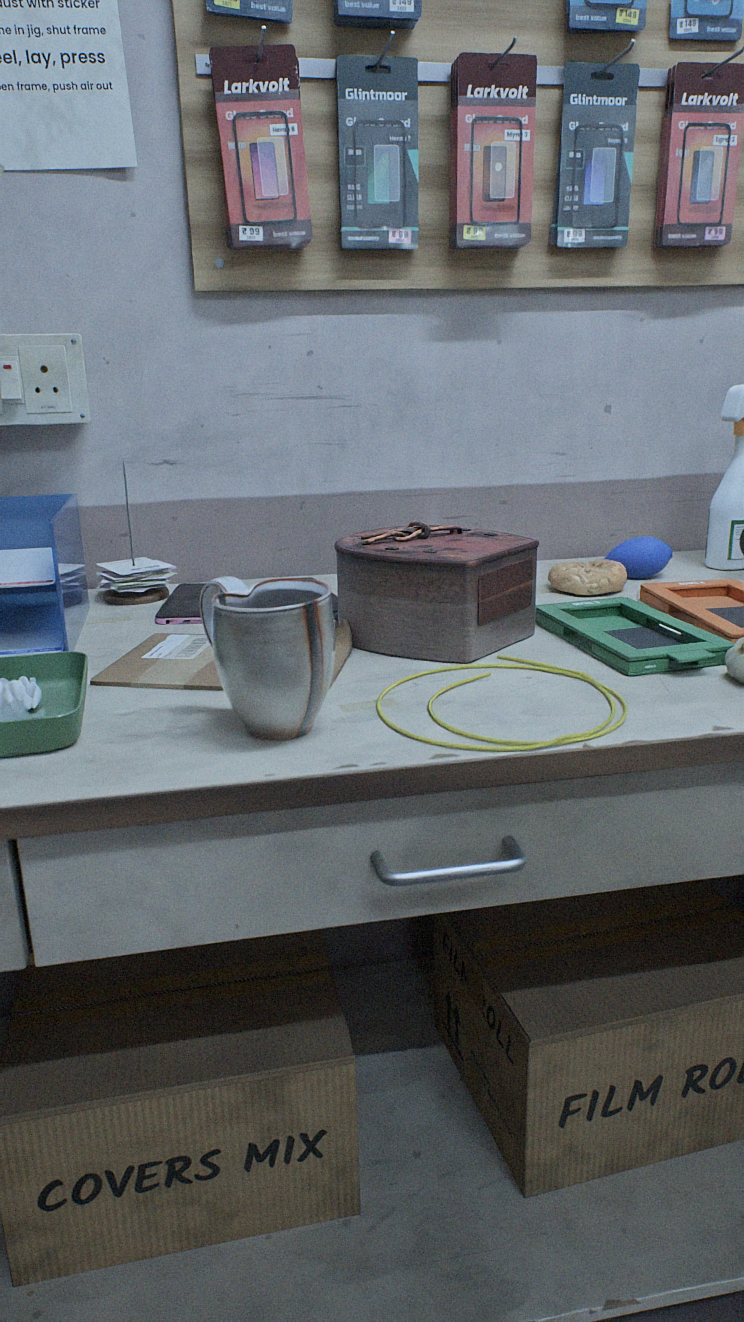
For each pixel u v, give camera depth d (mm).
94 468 1117
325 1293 886
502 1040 990
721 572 1155
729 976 1005
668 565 1200
